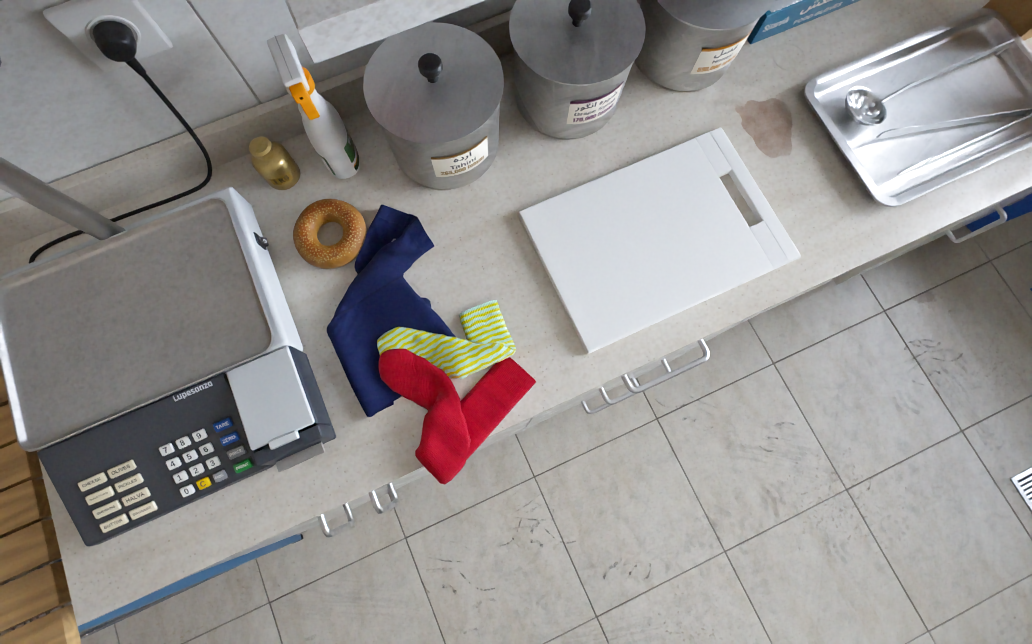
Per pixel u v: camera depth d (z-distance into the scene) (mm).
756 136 833
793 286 773
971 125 835
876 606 1485
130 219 800
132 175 765
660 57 801
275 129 801
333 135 724
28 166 704
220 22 635
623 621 1477
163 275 686
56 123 665
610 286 759
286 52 609
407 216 781
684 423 1608
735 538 1529
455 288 773
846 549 1522
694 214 785
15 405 639
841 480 1569
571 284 759
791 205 804
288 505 700
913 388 1633
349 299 747
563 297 755
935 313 1691
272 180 780
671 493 1560
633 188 796
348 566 1513
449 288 773
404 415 729
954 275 1721
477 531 1535
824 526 1537
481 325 750
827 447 1591
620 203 790
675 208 788
